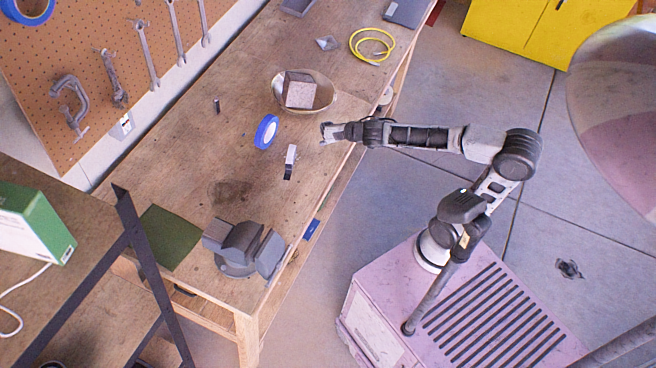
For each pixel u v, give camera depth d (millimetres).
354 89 1985
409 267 1874
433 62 3503
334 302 2426
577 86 841
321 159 1769
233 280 1479
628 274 2680
